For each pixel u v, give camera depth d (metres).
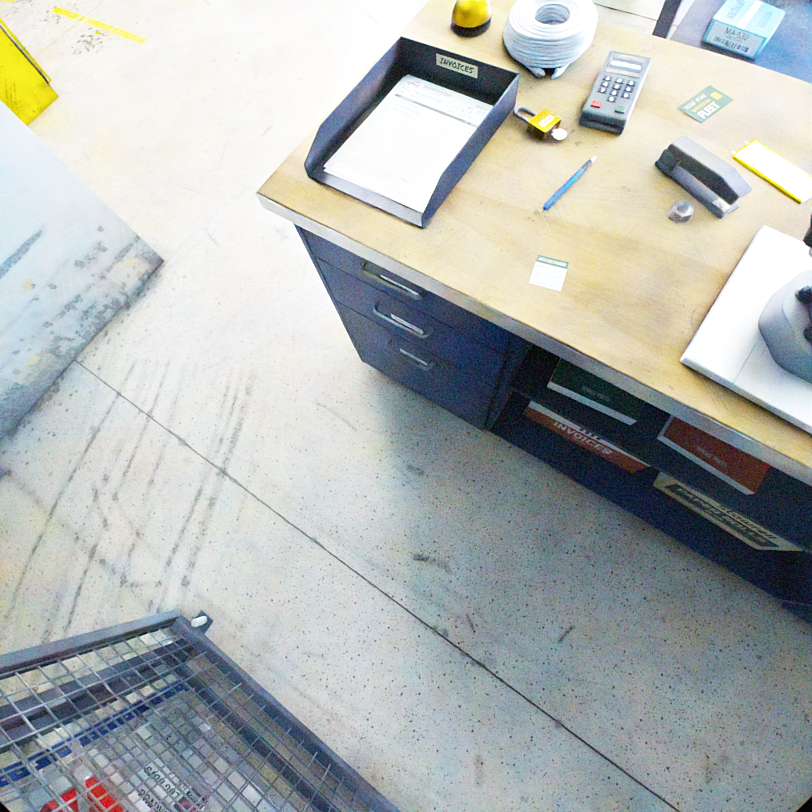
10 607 1.497
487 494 1.465
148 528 1.543
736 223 0.646
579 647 1.286
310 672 1.336
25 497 1.632
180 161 2.168
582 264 0.649
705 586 1.306
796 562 1.179
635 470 1.286
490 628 1.327
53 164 1.415
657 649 1.264
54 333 1.694
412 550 1.428
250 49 2.421
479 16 0.821
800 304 0.527
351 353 1.698
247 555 1.476
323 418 1.618
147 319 1.855
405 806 1.199
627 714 1.218
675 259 0.636
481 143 0.728
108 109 2.368
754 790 1.128
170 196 2.092
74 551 1.542
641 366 0.586
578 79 0.782
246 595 1.432
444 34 0.862
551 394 1.027
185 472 1.601
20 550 1.563
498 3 0.878
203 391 1.708
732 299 0.587
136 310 1.878
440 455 1.526
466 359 0.956
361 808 1.207
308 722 1.291
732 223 0.647
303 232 0.882
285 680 1.335
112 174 2.187
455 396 1.248
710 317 0.581
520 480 1.469
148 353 1.796
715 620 1.273
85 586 1.495
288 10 2.511
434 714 1.266
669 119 0.728
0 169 1.305
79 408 1.740
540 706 1.246
